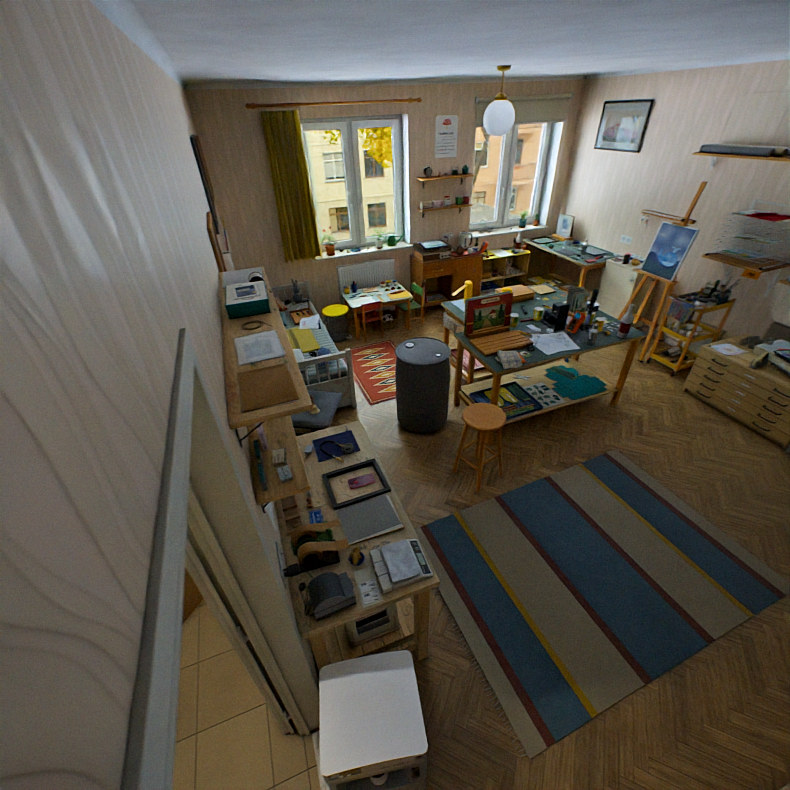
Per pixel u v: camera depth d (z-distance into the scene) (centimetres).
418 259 533.7
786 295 370.2
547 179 579.3
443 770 182.1
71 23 58.4
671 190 443.2
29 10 43.4
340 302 550.9
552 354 324.1
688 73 403.7
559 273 631.3
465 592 247.3
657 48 249.1
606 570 255.6
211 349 118.0
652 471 322.4
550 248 549.7
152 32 134.5
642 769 180.7
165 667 32.9
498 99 322.4
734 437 350.9
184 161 184.7
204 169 335.2
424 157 492.8
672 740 188.4
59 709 22.0
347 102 423.8
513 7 116.6
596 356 467.9
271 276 503.9
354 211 516.6
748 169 375.5
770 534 273.5
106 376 38.7
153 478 44.4
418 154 488.6
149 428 47.2
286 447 152.6
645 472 321.9
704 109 397.6
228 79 349.4
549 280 610.1
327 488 215.6
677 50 269.1
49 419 27.6
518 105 497.7
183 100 315.8
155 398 52.4
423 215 529.6
